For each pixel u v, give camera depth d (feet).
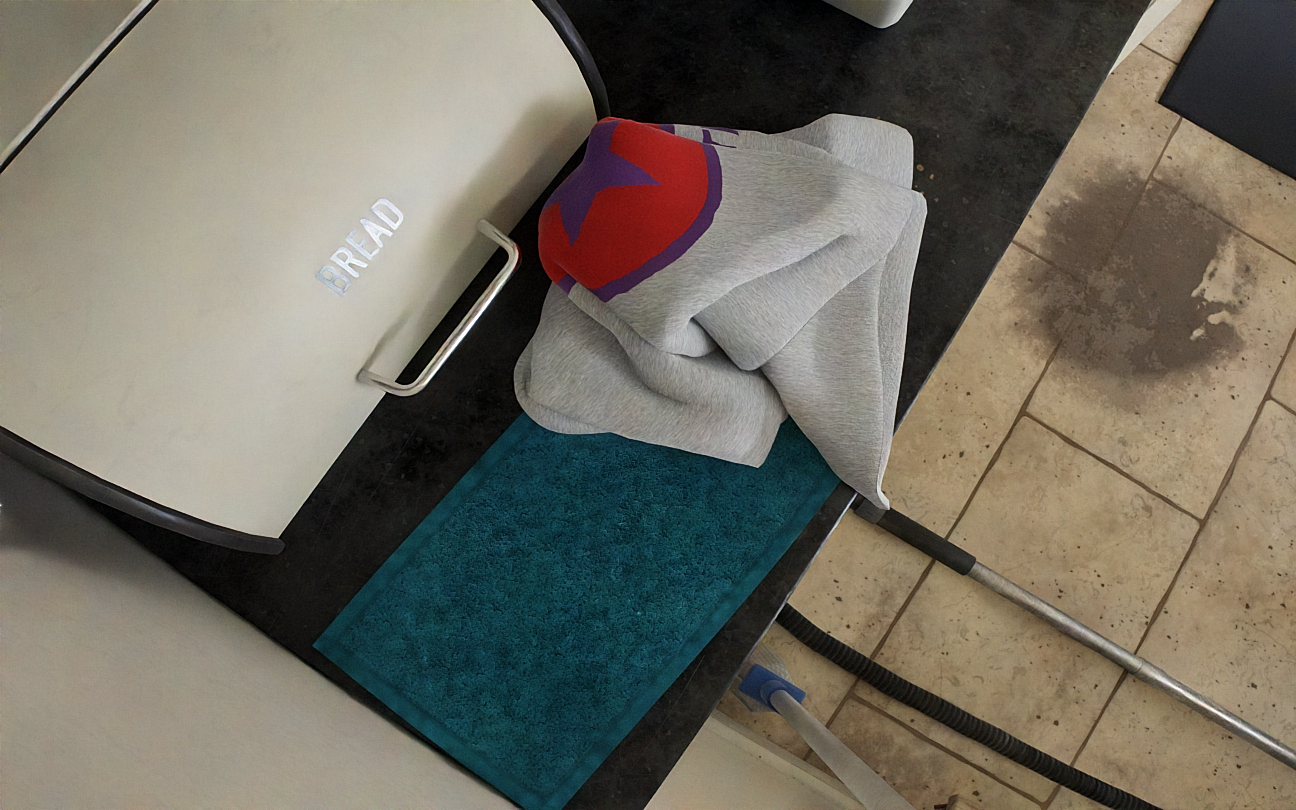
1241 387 4.745
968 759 4.341
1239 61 5.182
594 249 1.487
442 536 1.642
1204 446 4.674
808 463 1.666
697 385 1.556
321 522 1.662
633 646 1.597
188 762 1.006
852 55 1.869
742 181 1.569
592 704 1.576
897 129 1.755
